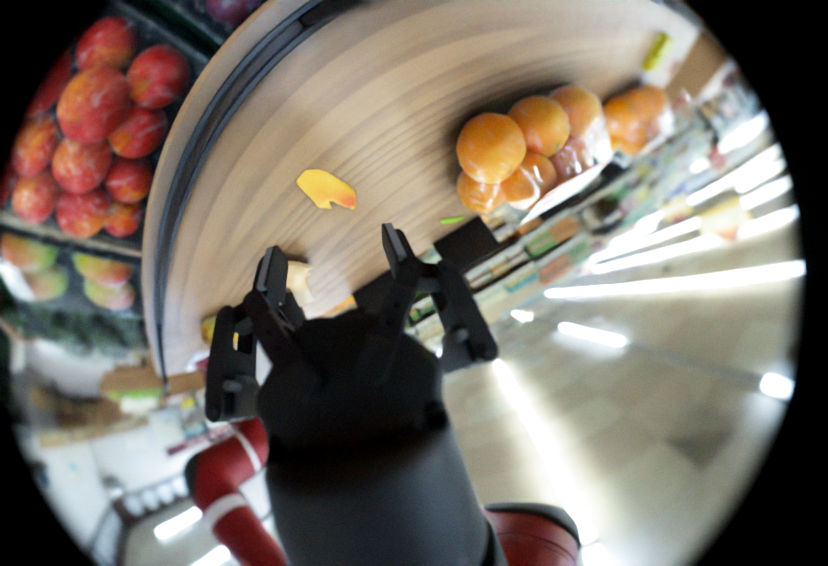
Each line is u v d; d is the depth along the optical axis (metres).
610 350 1.943
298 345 0.065
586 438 1.090
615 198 1.734
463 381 4.788
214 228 0.115
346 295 0.506
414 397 0.056
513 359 4.301
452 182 0.229
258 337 0.059
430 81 0.087
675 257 1.630
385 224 0.112
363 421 0.051
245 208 0.120
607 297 3.389
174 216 0.079
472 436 2.423
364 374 0.053
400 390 0.057
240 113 0.058
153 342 0.164
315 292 0.375
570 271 2.380
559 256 2.226
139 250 0.116
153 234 0.073
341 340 0.067
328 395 0.055
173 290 0.130
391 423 0.050
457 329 0.079
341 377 0.059
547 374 2.771
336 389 0.056
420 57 0.067
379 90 0.085
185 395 0.816
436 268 0.091
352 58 0.058
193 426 1.851
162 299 0.114
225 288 0.193
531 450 1.496
